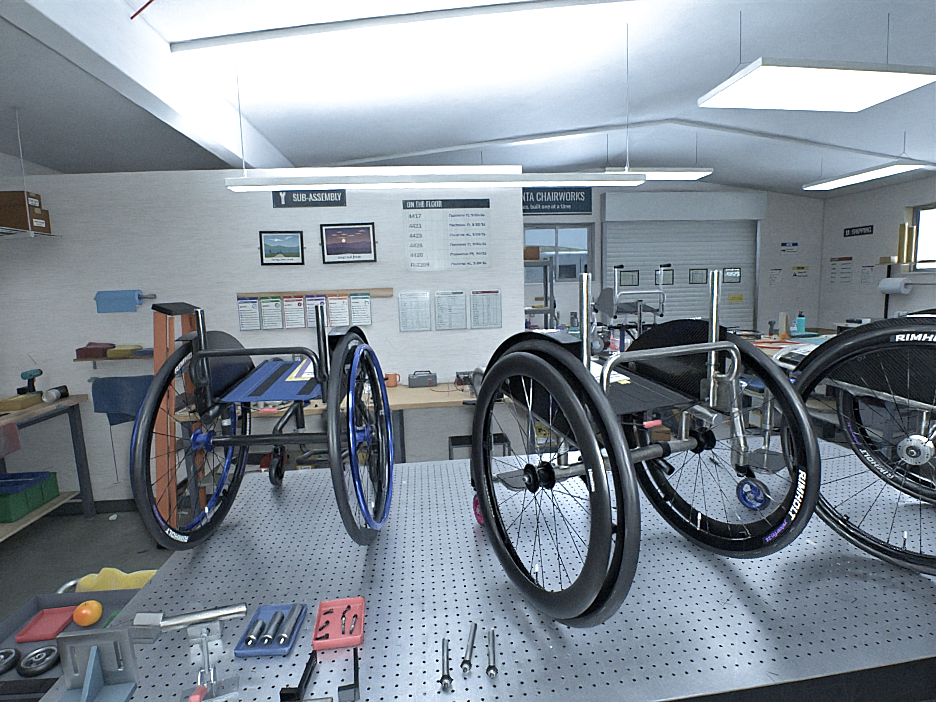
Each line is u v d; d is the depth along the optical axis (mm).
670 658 884
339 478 1076
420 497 1626
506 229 3457
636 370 1358
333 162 4680
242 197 3241
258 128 3494
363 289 3390
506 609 1043
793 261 7561
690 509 1313
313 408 2836
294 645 950
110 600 1498
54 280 3178
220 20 2131
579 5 2419
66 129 3125
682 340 1199
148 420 1089
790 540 1018
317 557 1273
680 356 1209
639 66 3439
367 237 3355
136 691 837
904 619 945
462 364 3549
